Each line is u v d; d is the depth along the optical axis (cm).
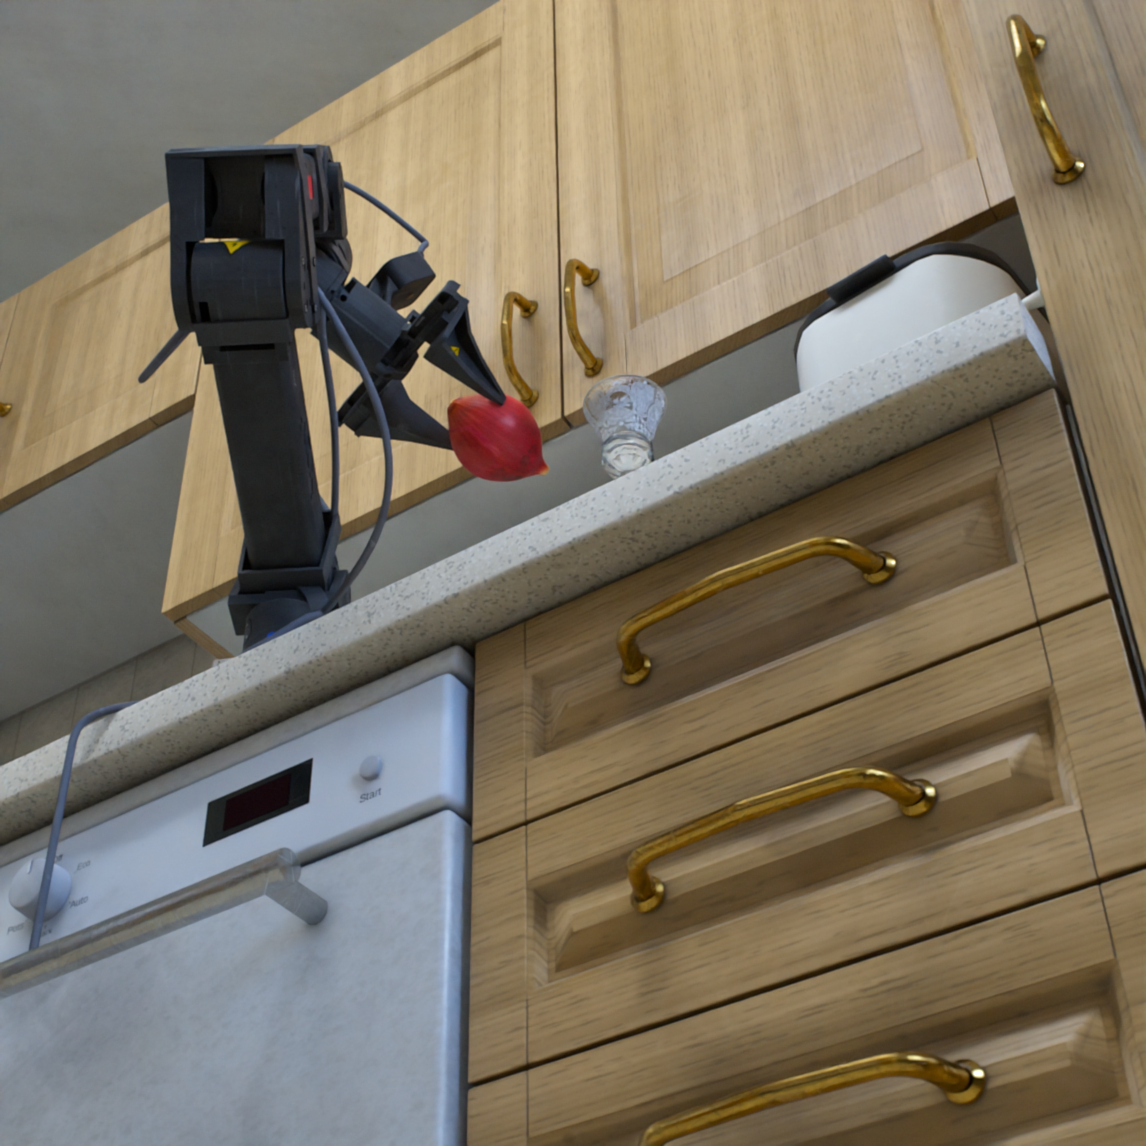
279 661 124.7
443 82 225.6
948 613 100.3
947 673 98.2
